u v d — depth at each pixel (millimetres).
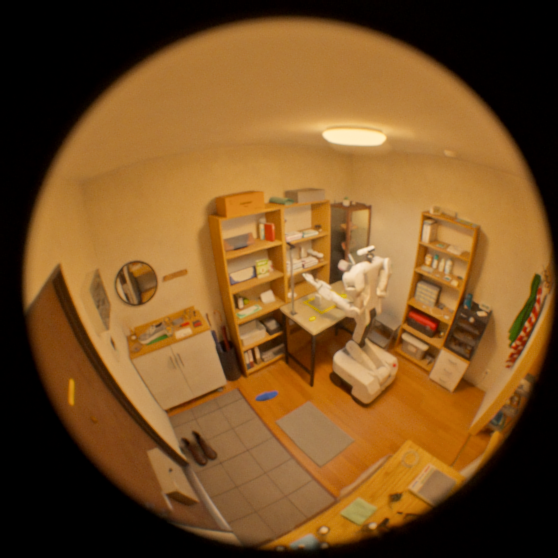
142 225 1691
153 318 2031
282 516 1195
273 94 481
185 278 2111
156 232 1792
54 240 641
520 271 1435
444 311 2240
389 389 2356
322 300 2554
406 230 2517
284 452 1802
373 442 1803
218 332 2551
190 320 2135
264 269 2332
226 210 1821
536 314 1033
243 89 416
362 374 2159
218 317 2485
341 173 2757
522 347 1198
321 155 2483
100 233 1467
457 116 420
